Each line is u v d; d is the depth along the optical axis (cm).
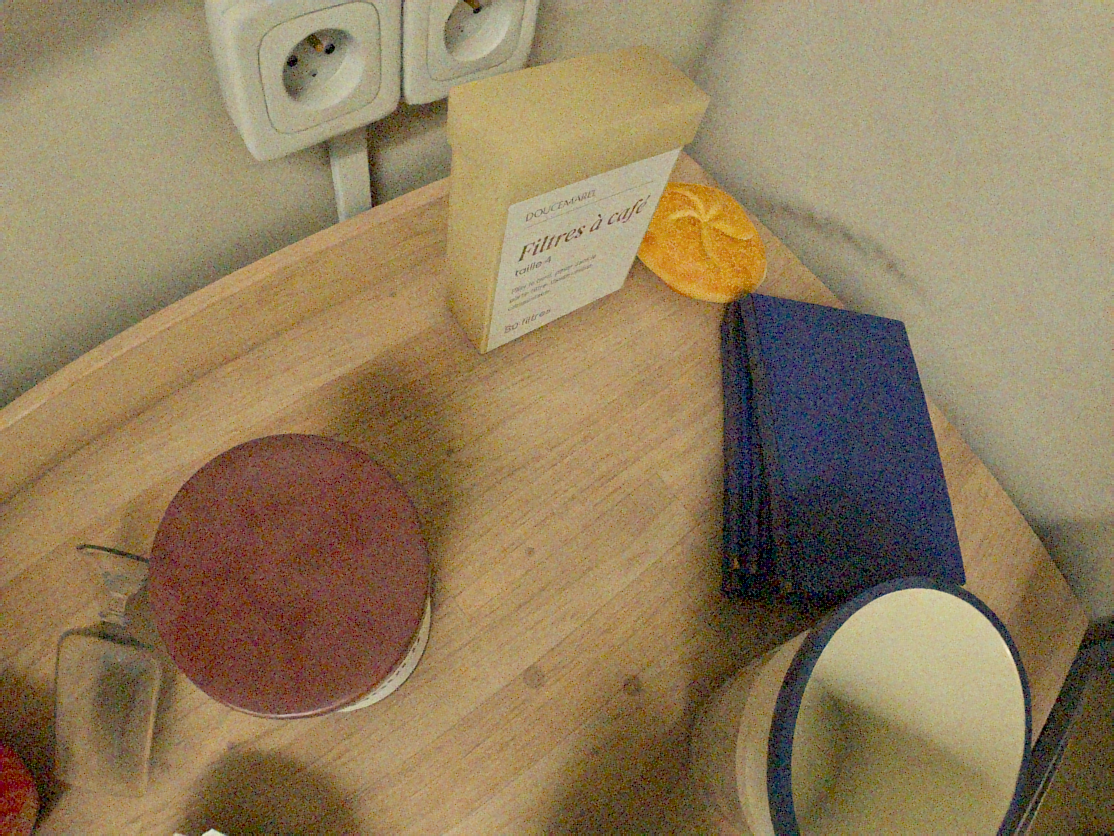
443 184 38.2
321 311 38.7
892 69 37.2
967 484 42.4
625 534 35.8
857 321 38.8
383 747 28.0
